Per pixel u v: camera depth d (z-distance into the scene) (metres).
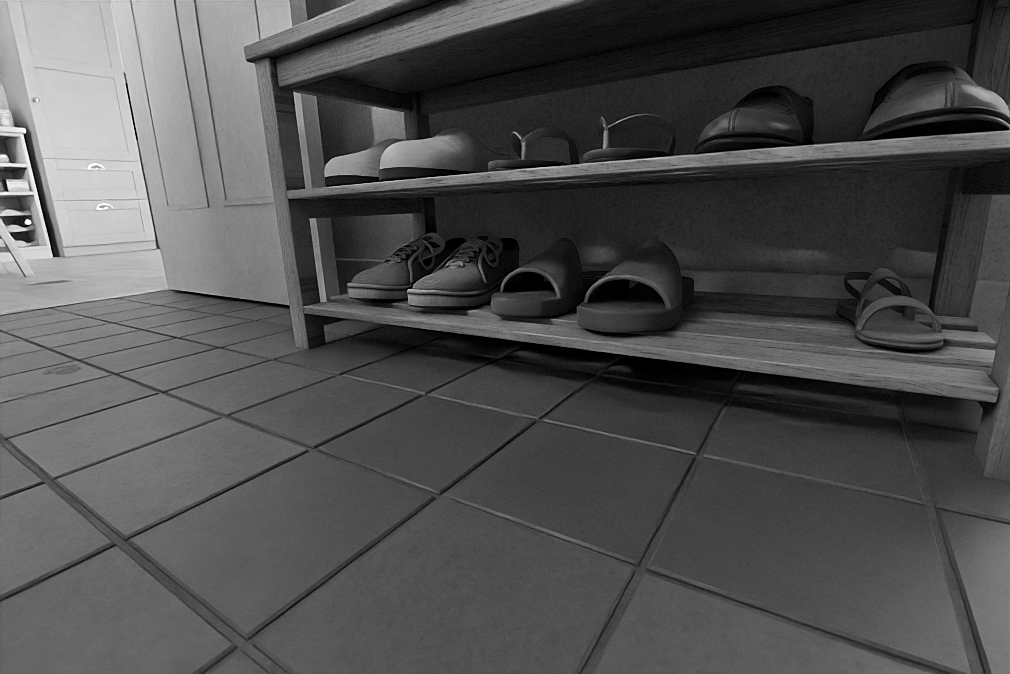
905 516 0.318
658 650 0.231
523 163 0.568
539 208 0.908
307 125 0.960
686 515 0.331
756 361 0.427
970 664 0.215
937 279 0.577
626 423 0.475
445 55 0.716
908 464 0.379
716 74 0.704
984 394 0.347
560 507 0.347
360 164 0.716
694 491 0.358
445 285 0.662
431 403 0.544
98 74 3.562
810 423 0.457
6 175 3.541
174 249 1.415
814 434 0.435
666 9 0.573
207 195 1.234
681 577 0.277
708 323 0.582
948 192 0.569
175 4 1.124
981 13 0.503
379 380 0.625
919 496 0.338
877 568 0.275
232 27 1.018
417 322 0.640
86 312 1.208
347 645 0.241
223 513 0.354
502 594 0.270
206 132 1.170
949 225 0.557
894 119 0.356
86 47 3.490
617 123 0.525
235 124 1.091
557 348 0.734
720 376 0.590
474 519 0.337
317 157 0.986
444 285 0.662
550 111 0.853
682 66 0.679
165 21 1.168
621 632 0.242
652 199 0.794
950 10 0.521
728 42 0.642
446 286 0.662
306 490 0.380
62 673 0.228
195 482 0.397
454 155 0.661
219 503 0.366
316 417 0.518
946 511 0.325
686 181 0.695
